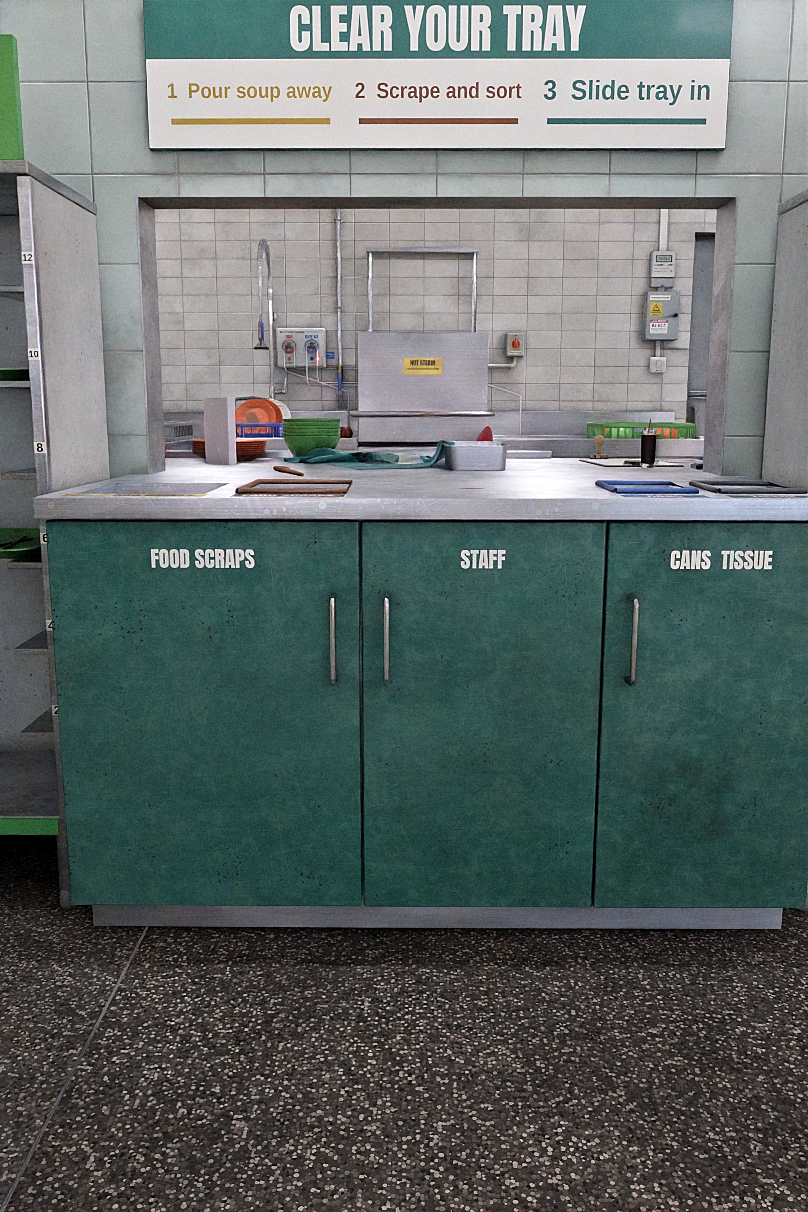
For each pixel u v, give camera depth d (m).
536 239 5.793
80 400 2.211
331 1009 1.828
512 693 1.941
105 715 1.956
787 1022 1.790
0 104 1.884
